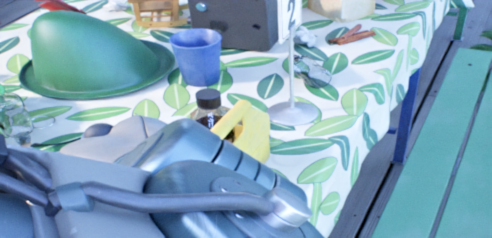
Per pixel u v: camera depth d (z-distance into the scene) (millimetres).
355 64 1019
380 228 1061
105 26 973
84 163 172
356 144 902
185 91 966
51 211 150
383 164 1844
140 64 986
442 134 1293
